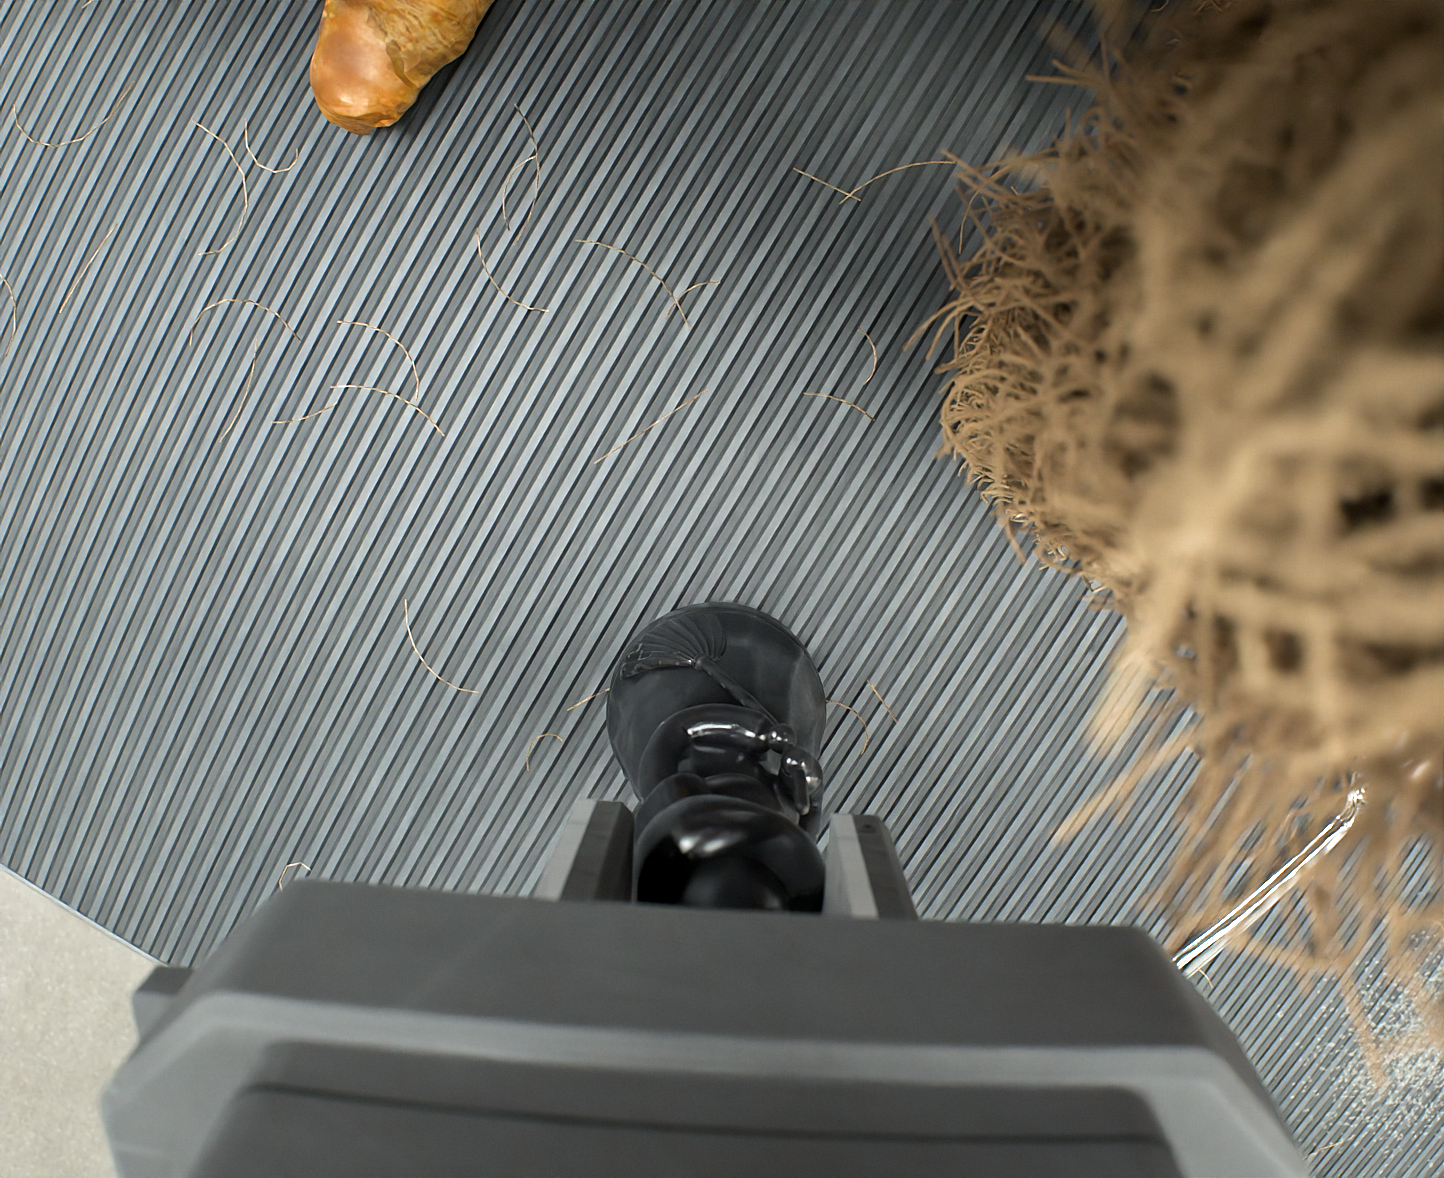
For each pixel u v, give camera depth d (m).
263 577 0.285
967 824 0.301
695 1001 0.103
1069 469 0.101
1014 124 0.265
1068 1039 0.098
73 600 0.285
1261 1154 0.098
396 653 0.289
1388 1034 0.319
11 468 0.278
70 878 0.301
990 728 0.296
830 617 0.289
